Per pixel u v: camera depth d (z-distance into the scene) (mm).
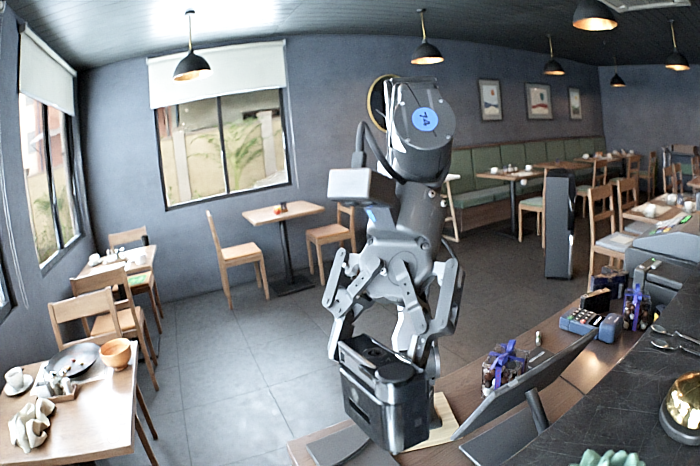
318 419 2081
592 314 931
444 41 5111
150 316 3644
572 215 3221
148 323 3478
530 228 5169
